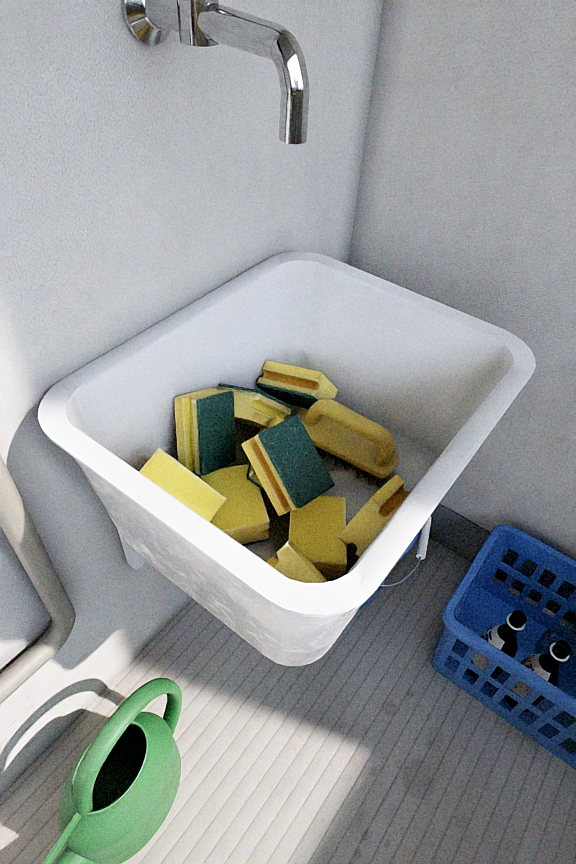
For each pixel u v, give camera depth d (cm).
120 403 65.4
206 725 101.4
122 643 101.6
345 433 81.8
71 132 48.9
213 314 72.5
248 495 72.2
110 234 57.2
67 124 48.3
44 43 43.9
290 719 102.9
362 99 82.2
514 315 88.8
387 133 85.0
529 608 117.8
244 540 71.1
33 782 94.0
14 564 68.8
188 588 65.5
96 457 53.3
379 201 92.1
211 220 68.3
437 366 77.3
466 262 88.7
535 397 94.6
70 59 46.0
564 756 99.5
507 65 71.0
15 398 57.3
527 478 105.2
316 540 68.1
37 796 92.7
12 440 59.5
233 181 68.2
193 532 48.1
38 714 89.8
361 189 92.9
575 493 100.5
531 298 85.6
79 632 88.1
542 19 66.4
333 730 102.0
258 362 84.8
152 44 50.6
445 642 102.2
